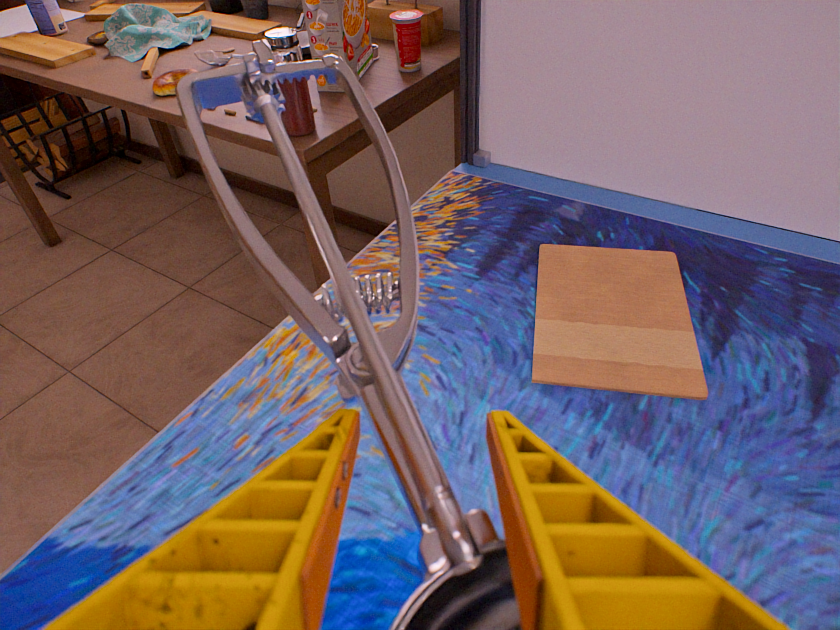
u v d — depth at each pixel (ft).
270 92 0.577
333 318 0.462
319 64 0.581
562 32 2.174
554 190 2.478
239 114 3.721
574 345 1.763
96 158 8.618
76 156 8.029
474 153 2.649
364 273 2.108
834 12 1.727
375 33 4.745
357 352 0.452
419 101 4.324
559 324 1.835
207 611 0.236
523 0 2.178
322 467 0.342
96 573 1.322
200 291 6.388
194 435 1.601
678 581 0.238
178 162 8.305
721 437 1.505
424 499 0.374
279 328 1.910
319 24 3.641
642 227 2.232
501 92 2.453
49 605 1.274
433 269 2.104
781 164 2.051
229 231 7.268
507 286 2.009
